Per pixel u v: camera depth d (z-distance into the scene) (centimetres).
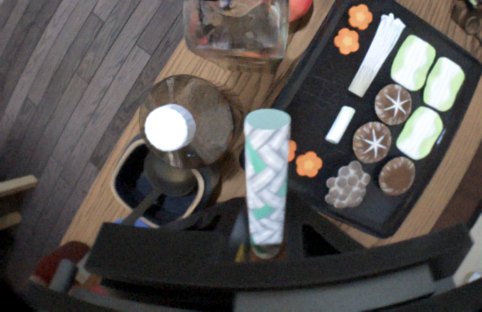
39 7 137.1
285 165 8.7
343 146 41.4
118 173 34.5
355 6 45.8
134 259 5.5
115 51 131.6
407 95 40.4
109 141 122.7
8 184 97.3
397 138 41.3
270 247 9.7
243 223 9.5
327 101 42.9
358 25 44.6
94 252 5.5
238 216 8.8
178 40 132.0
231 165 41.8
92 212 39.9
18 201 114.1
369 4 45.8
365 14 44.9
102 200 40.5
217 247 6.0
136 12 135.2
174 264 5.4
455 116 41.1
